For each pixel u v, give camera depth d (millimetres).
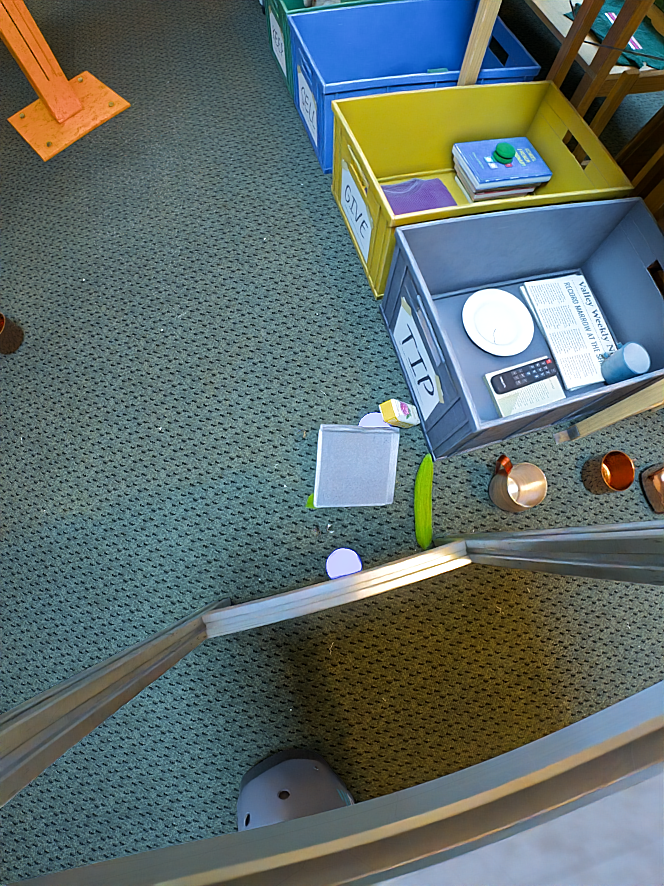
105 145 1149
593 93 955
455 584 798
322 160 1050
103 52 1310
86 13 1399
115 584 803
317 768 650
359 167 771
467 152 946
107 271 1007
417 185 1030
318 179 1075
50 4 1430
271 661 763
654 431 874
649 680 725
